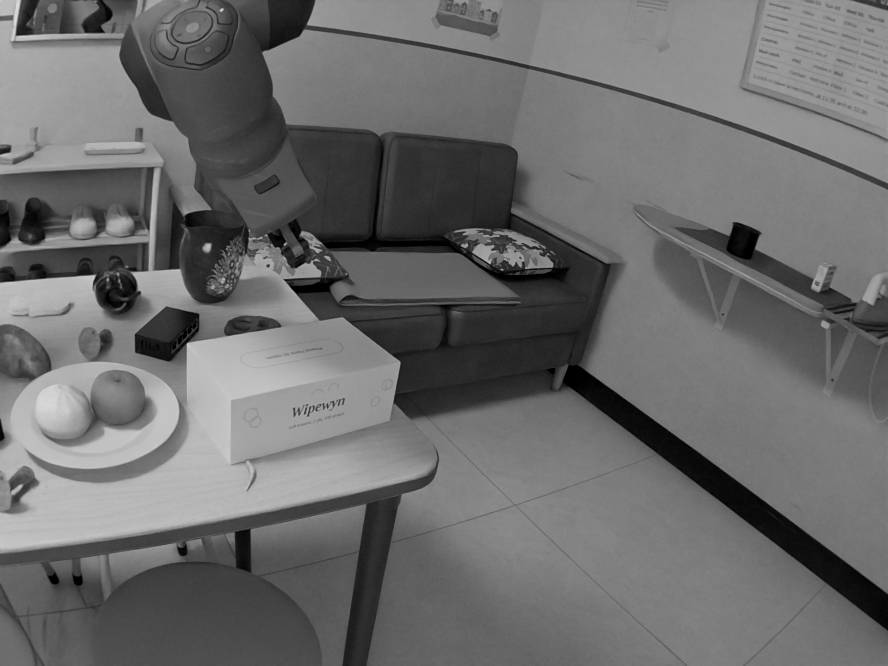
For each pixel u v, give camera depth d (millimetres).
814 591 1598
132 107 1742
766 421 1841
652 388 2212
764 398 1844
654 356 2195
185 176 1964
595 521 1786
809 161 1639
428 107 2387
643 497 1937
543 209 2581
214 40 390
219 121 437
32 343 597
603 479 1991
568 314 2179
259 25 479
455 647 1276
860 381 1568
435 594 1415
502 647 1299
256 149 490
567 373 2534
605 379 2390
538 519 1750
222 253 851
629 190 2217
